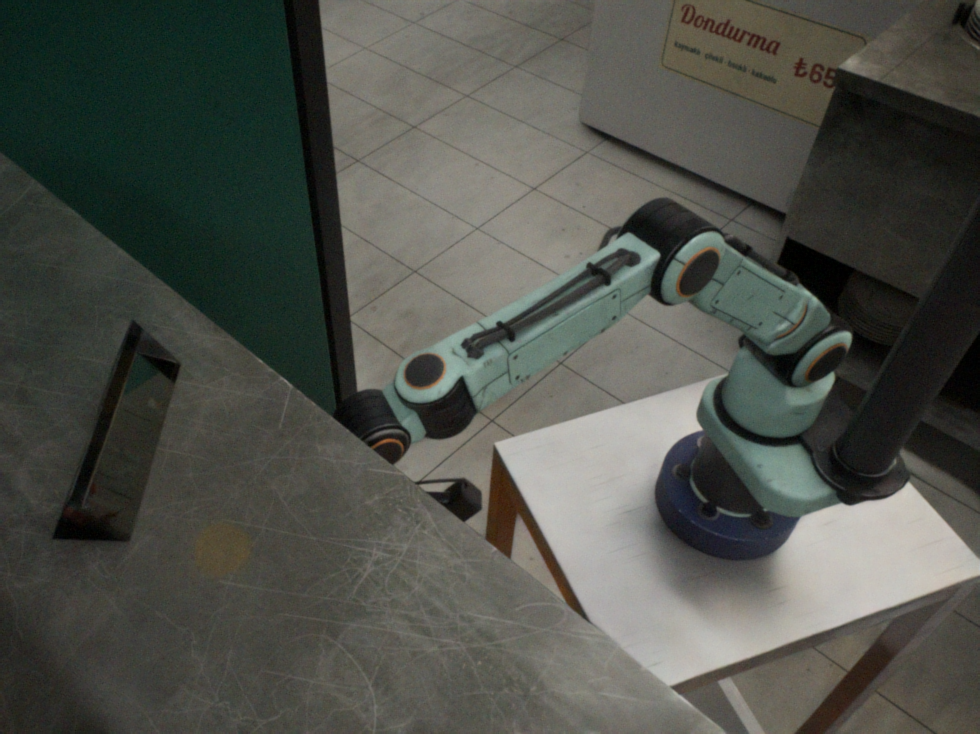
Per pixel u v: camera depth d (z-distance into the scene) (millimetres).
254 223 1362
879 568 1026
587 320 640
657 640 985
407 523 528
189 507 545
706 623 994
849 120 1874
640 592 1024
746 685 1893
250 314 1470
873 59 1812
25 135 1023
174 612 498
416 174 3181
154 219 1221
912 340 752
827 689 1877
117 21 1027
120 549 528
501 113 3409
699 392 1216
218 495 549
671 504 1052
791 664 1917
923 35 1862
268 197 1353
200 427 586
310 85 1290
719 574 1033
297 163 1357
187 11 1084
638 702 449
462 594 495
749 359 917
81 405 606
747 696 1877
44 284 692
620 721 443
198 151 1211
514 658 468
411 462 2337
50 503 553
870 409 824
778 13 2507
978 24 1842
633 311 2658
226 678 470
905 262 1958
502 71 3613
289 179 1364
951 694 1854
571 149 3226
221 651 481
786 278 754
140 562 521
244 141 1259
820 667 1909
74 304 674
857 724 1825
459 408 616
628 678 457
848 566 1030
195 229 1284
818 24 2442
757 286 728
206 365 624
